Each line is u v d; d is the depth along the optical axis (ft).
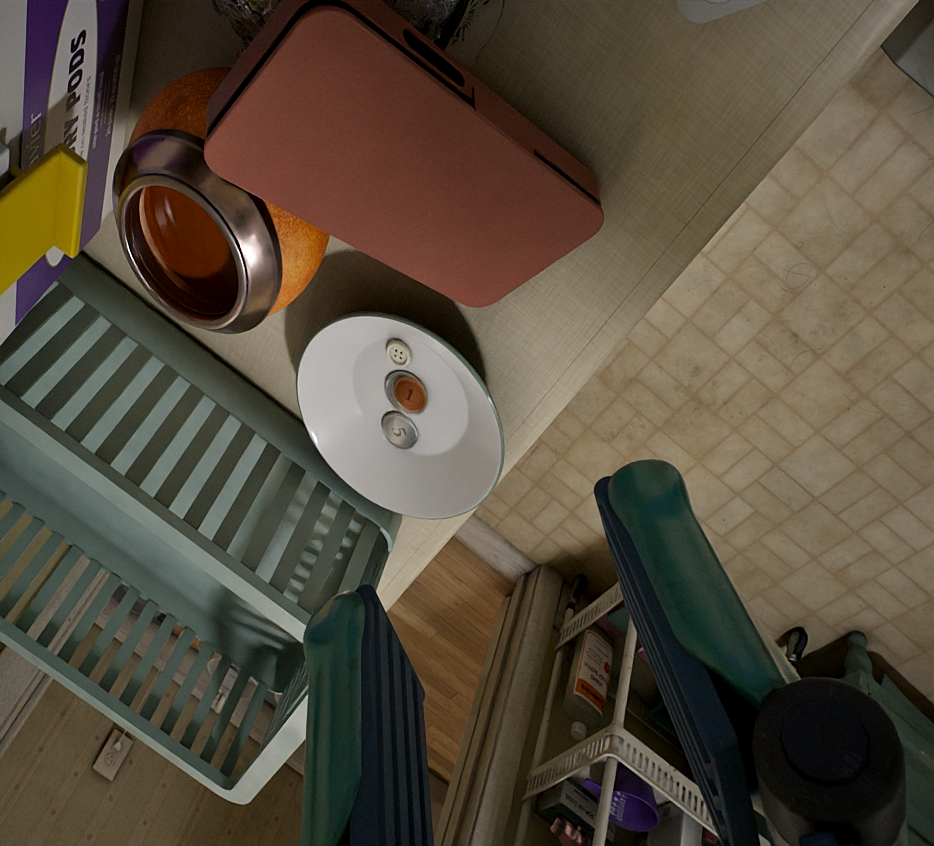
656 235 1.065
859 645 5.414
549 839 5.229
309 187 0.929
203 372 1.483
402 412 1.383
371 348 1.332
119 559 2.040
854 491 4.853
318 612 0.424
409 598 7.211
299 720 1.521
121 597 9.115
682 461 5.200
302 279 1.087
